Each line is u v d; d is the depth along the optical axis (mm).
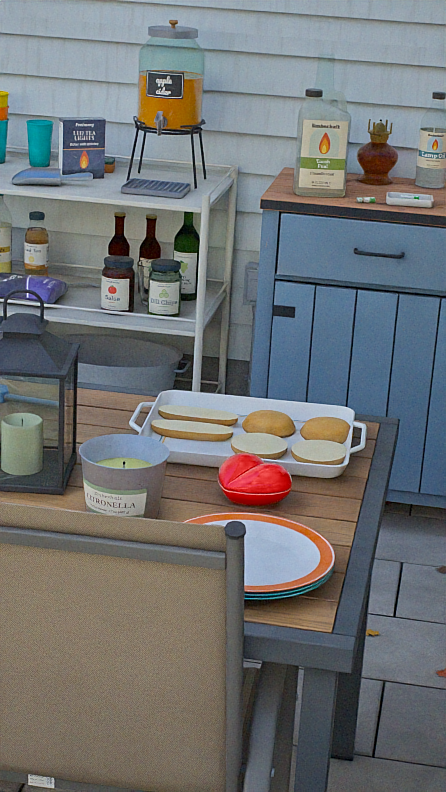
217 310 4139
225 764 2076
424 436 3877
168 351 4253
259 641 1960
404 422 3874
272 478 2327
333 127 3731
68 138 3982
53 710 2057
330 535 2264
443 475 3904
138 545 1796
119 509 2226
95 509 2244
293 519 2312
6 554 1866
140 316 3913
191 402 2755
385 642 3431
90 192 3883
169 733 2048
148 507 2244
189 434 2588
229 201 4189
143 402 2676
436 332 3779
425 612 3581
